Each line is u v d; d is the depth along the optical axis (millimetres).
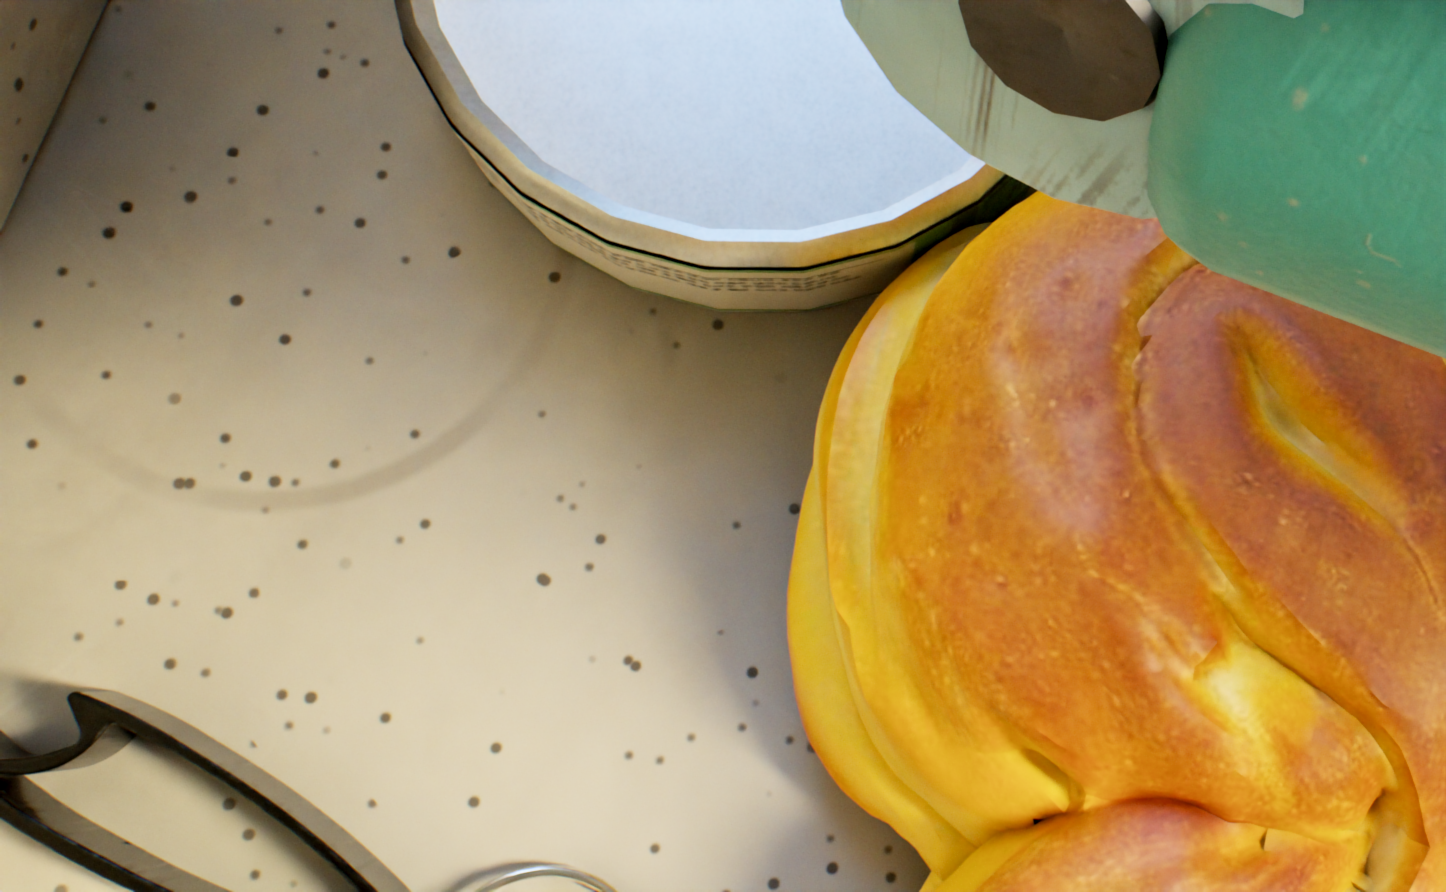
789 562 250
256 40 250
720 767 243
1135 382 217
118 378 238
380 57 253
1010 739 212
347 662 237
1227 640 213
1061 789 216
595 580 245
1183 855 209
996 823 221
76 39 240
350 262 247
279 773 232
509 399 247
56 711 229
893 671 217
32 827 215
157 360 240
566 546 245
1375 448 219
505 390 247
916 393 220
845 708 229
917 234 232
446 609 240
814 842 243
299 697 235
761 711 245
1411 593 215
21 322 237
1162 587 209
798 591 233
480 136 219
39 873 225
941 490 214
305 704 235
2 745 223
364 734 235
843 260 230
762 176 227
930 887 231
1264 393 222
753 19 231
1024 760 215
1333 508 215
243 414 240
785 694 246
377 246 248
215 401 240
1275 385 222
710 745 243
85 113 244
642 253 226
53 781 227
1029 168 67
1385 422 220
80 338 238
